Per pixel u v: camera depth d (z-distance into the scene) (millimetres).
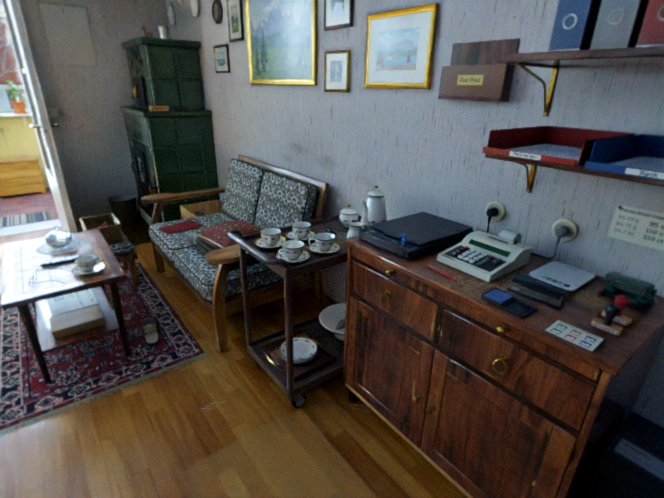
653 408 1236
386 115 1858
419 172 1776
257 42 2613
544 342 967
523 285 1125
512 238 1366
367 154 2023
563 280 1182
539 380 1002
